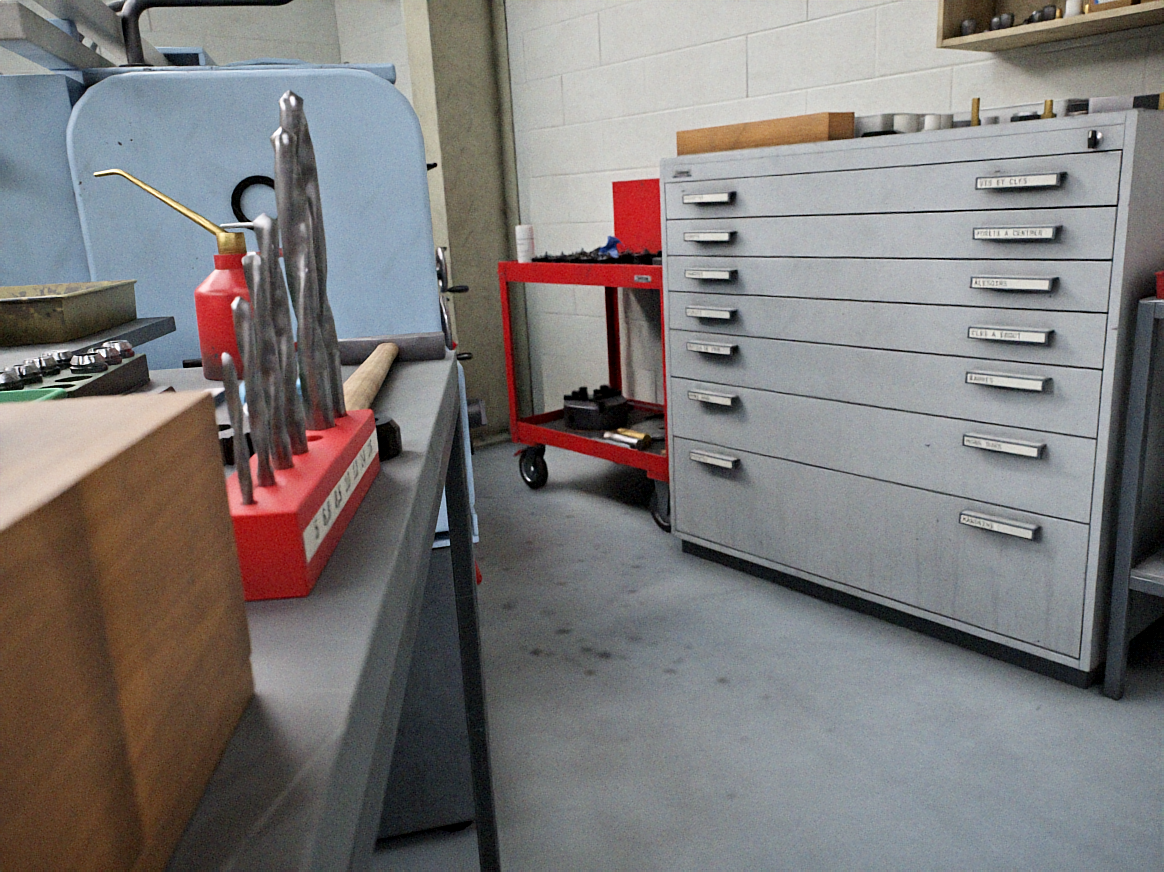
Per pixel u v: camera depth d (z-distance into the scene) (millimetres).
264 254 389
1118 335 1861
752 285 2525
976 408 2109
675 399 2839
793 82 3098
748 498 2691
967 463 2152
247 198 1350
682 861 1618
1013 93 2577
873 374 2294
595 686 2207
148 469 209
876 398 2301
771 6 3106
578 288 4147
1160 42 2296
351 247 1399
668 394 2858
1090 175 1837
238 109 1322
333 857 228
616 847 1662
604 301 4031
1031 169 1918
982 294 2046
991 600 2176
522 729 2046
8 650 149
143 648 200
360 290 1416
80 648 172
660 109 3568
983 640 2246
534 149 4189
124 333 1075
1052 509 2024
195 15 4830
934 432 2200
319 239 458
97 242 1318
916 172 2106
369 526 417
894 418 2274
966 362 2105
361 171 1378
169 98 1299
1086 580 2000
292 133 443
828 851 1624
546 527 3294
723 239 2531
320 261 460
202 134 1318
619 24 3644
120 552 192
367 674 292
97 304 1095
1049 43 2484
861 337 2299
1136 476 1911
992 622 2185
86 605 176
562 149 4044
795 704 2084
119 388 748
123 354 793
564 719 2076
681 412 2830
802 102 3087
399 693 358
